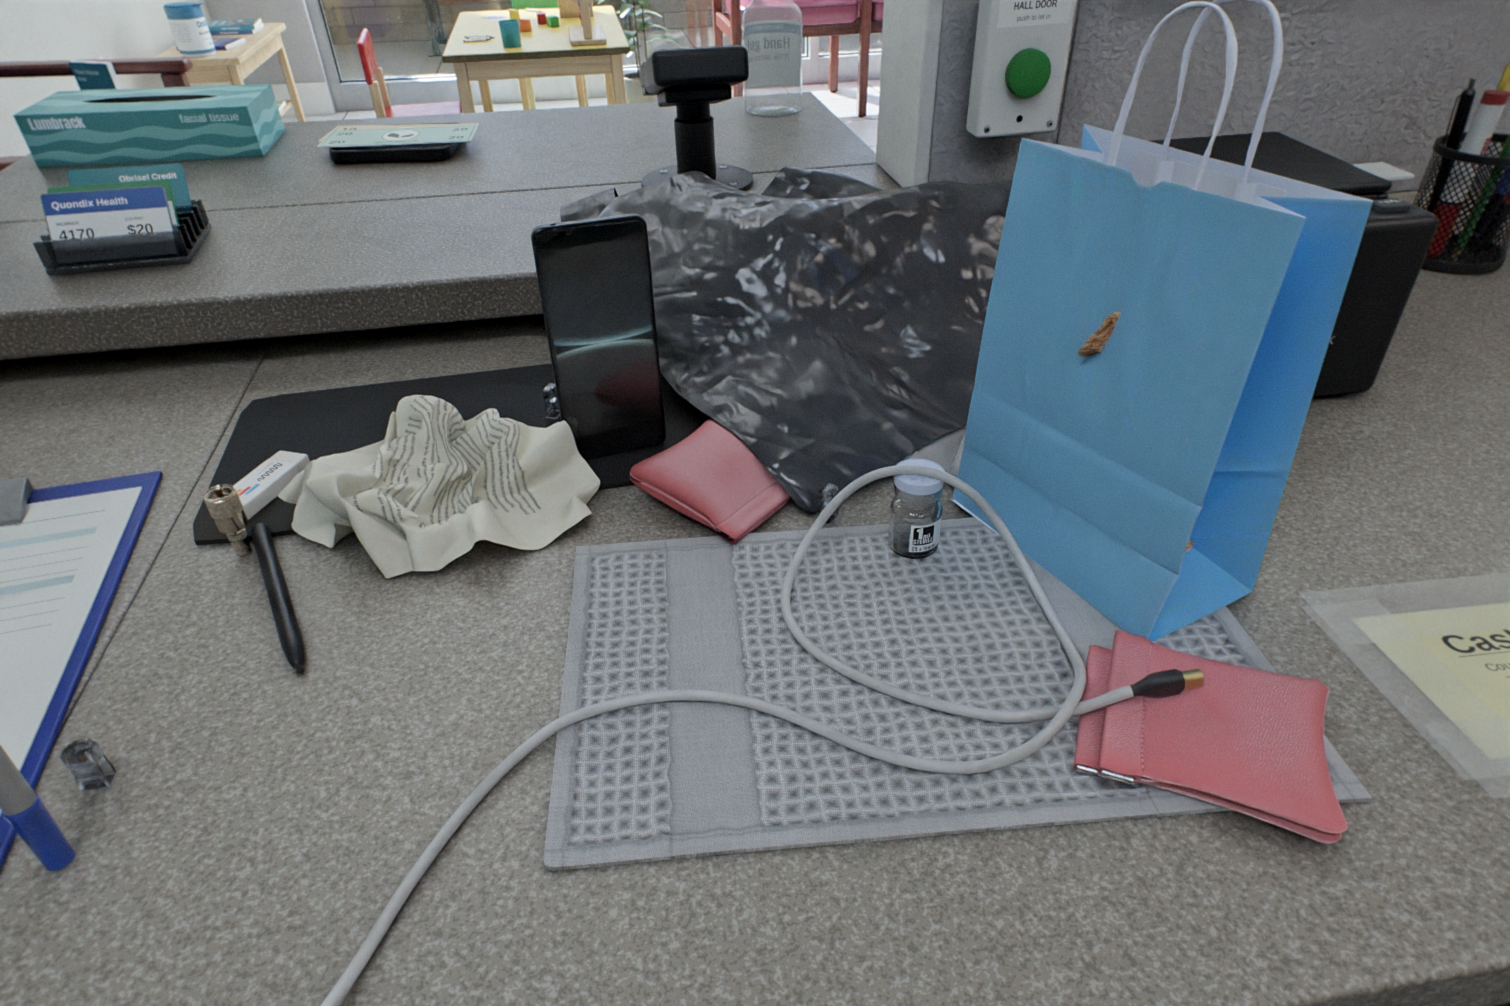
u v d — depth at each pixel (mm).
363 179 965
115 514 587
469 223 851
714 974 347
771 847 387
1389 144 939
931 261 693
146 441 668
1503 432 636
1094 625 489
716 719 443
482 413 630
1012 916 363
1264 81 880
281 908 374
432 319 758
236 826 405
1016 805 401
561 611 511
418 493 568
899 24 859
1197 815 398
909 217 691
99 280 752
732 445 595
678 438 649
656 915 366
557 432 595
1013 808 399
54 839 385
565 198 905
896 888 373
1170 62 854
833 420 607
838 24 4183
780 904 369
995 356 521
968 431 556
